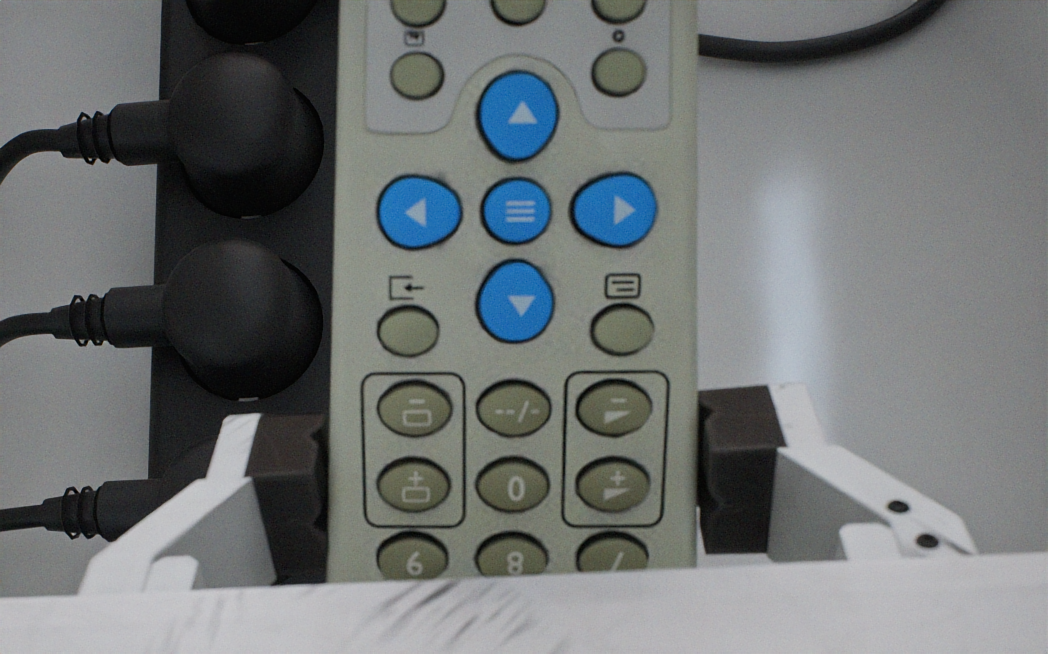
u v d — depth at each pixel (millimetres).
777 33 336
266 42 314
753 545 162
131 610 128
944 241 320
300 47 312
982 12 328
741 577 122
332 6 312
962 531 134
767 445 152
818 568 122
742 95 335
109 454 347
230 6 303
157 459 300
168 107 294
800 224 327
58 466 349
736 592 120
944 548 132
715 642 115
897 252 321
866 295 321
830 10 335
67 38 372
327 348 298
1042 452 307
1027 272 315
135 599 130
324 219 303
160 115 293
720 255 329
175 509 154
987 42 326
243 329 278
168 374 303
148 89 364
